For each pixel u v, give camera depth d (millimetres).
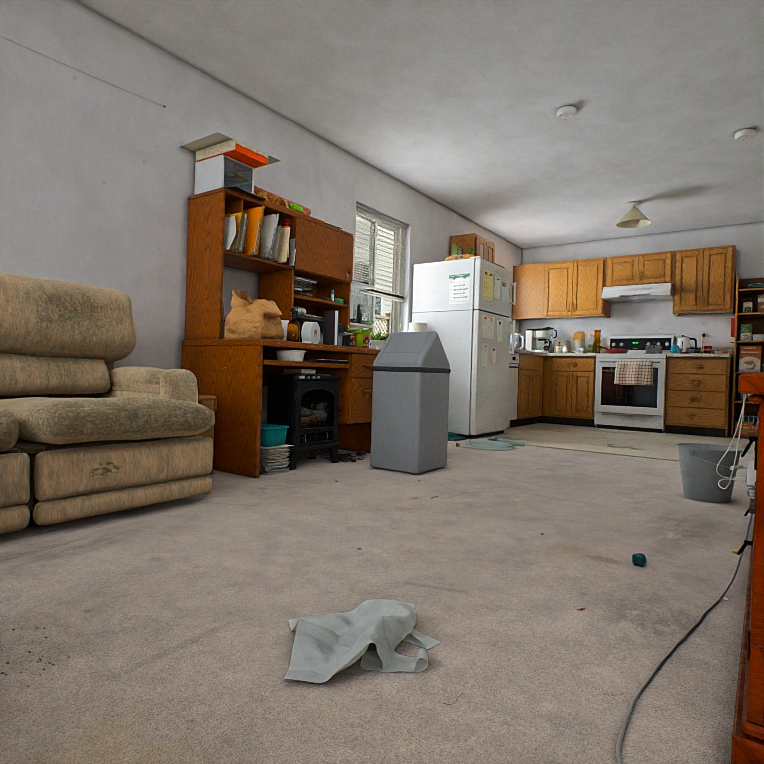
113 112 2922
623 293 6496
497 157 4543
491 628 1246
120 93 2950
